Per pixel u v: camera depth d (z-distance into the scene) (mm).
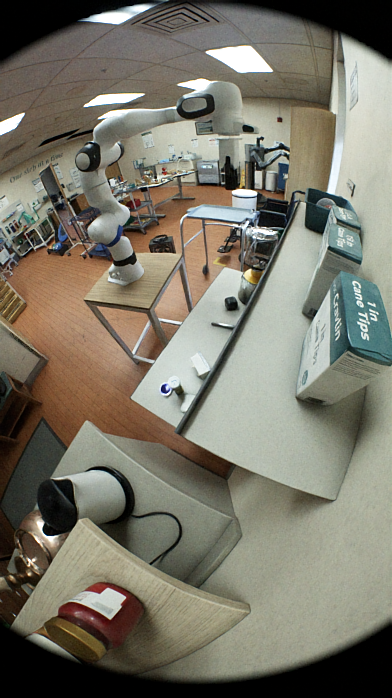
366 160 231
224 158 374
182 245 1503
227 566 197
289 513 186
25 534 219
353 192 387
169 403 624
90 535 125
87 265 2764
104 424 1392
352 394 177
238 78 1028
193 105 240
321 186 1415
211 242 2584
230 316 786
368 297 113
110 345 1807
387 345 90
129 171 5439
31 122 809
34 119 780
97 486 323
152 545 319
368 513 69
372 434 127
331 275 175
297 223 398
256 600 72
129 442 686
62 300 2359
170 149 4185
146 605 68
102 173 510
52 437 1337
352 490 108
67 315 2159
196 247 2547
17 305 2430
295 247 336
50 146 2562
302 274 290
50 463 1201
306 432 167
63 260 3119
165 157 4521
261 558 147
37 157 2643
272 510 240
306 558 87
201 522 354
